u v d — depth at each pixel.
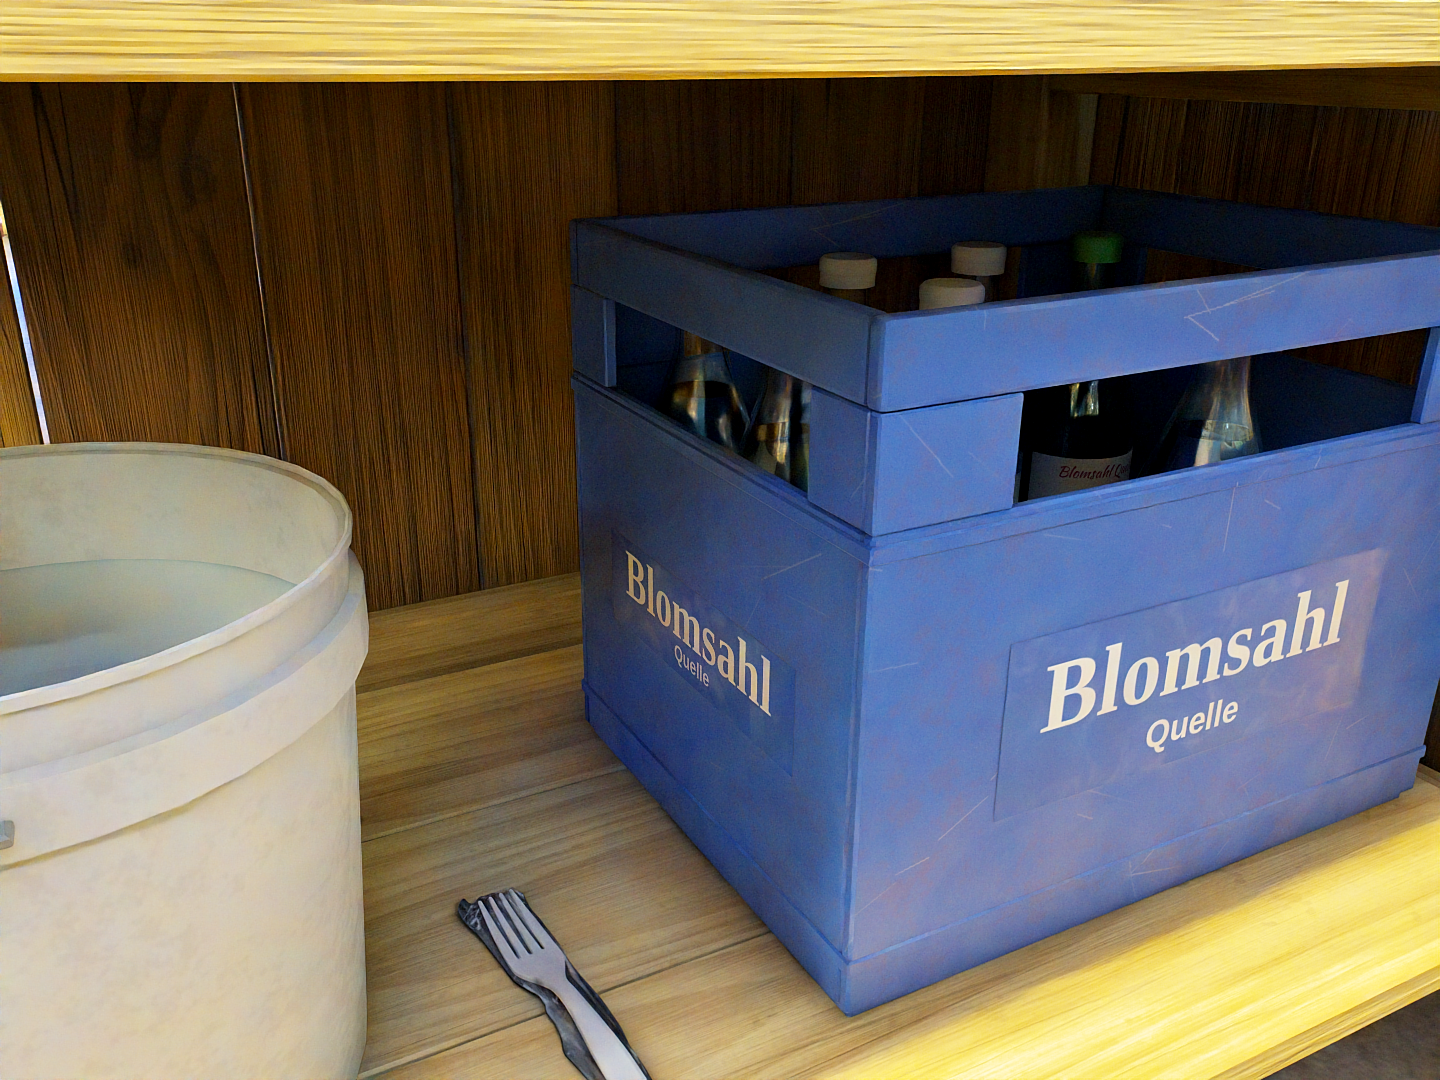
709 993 0.597
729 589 0.603
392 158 0.802
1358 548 0.644
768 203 0.940
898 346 0.463
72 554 0.587
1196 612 0.598
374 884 0.672
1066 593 0.551
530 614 0.917
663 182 0.895
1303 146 0.843
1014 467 0.511
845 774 0.537
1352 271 0.571
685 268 0.586
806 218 0.762
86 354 0.755
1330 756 0.696
